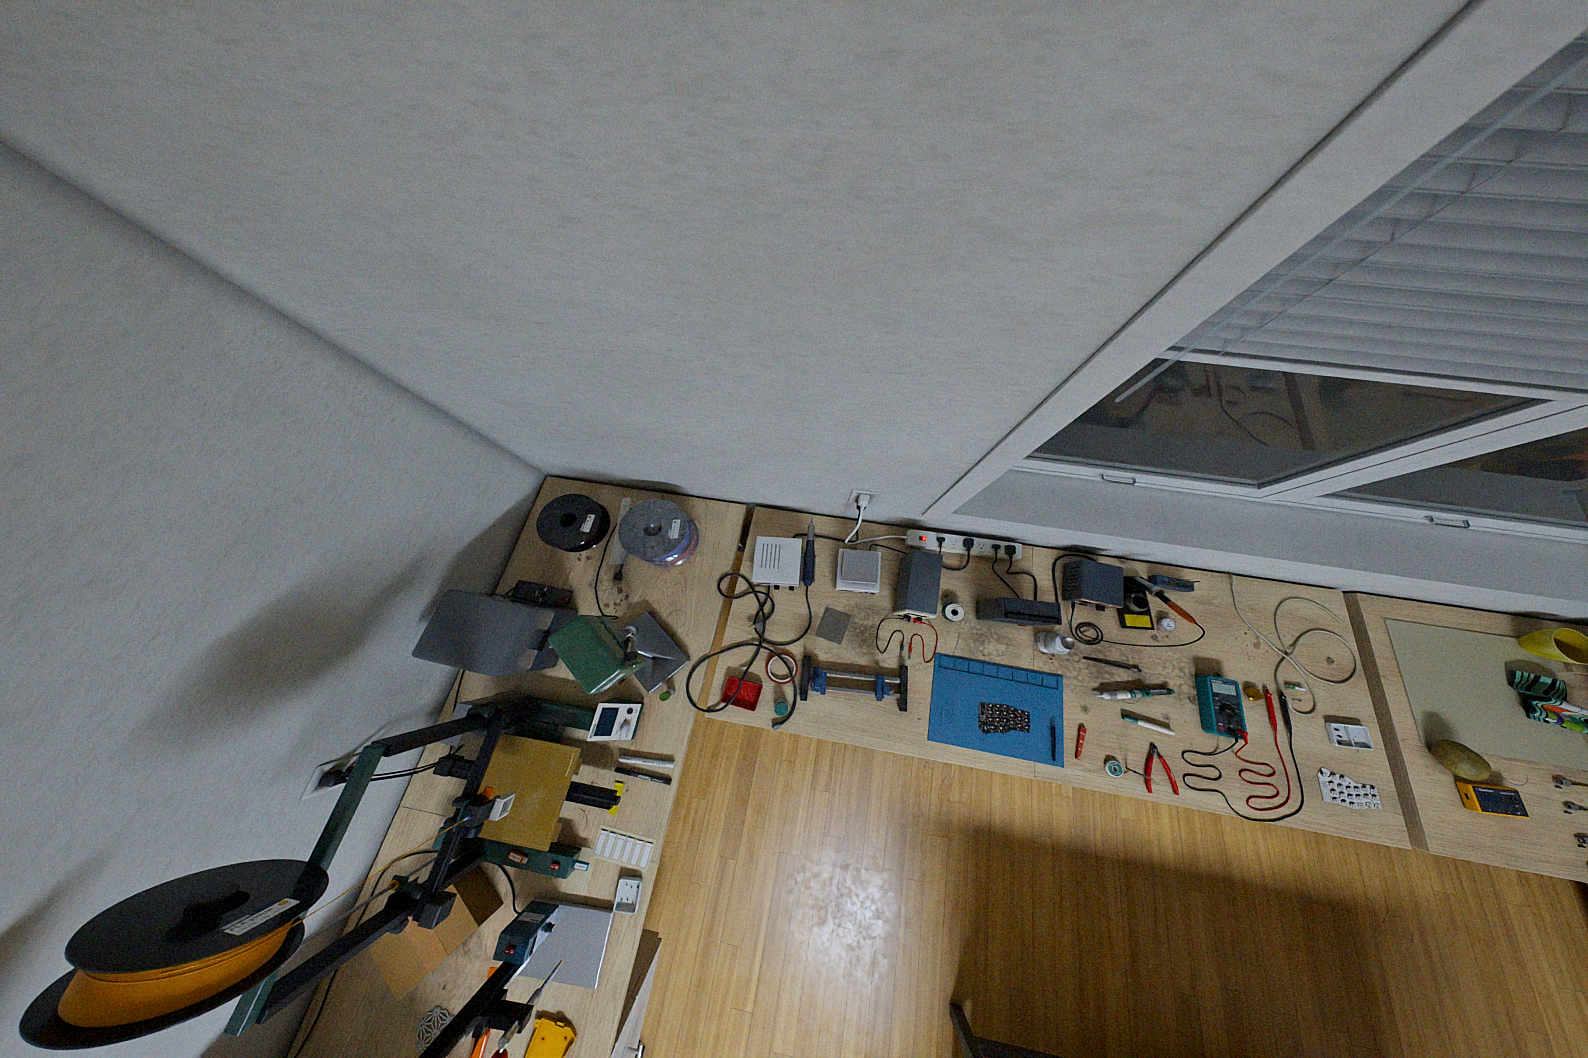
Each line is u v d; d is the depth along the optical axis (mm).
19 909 535
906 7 243
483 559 1186
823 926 1552
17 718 509
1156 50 244
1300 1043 1411
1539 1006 1428
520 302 556
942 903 1568
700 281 470
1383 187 339
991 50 255
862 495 1057
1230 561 1116
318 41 307
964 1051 1326
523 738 1008
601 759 1075
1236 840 1614
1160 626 1150
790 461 938
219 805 712
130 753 603
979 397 595
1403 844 971
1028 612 1029
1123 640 1147
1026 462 1075
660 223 407
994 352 504
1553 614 1109
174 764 650
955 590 1208
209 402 617
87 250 499
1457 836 974
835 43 263
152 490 580
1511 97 289
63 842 559
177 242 551
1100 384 517
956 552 1239
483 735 895
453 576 1097
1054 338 467
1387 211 354
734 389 681
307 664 803
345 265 541
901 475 913
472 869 981
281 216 477
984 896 1572
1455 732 1047
